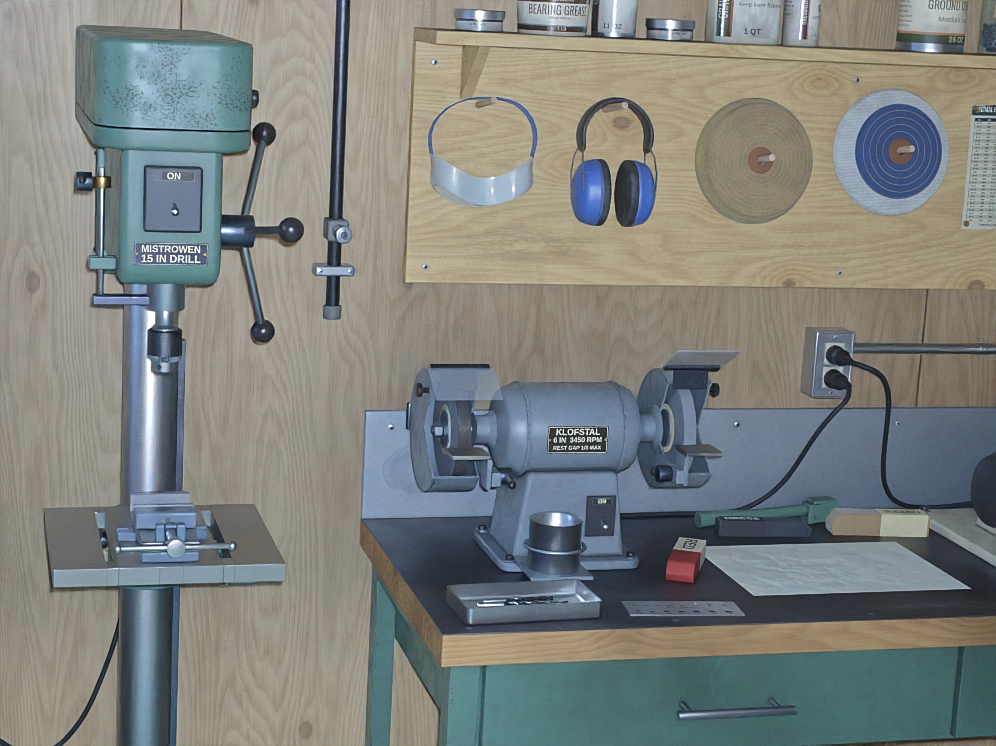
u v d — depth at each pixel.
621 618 2.560
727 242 3.024
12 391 2.807
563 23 2.765
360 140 2.863
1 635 2.875
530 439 2.716
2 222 2.755
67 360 2.818
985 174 3.113
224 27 2.780
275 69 2.810
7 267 2.769
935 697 2.690
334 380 2.927
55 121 2.746
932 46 2.934
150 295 2.402
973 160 3.103
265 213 2.849
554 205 2.939
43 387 2.817
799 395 3.133
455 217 2.903
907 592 2.744
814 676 2.634
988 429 3.219
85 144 2.763
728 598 2.671
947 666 2.685
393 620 3.014
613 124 2.937
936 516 3.105
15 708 2.903
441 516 3.001
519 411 2.722
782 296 3.090
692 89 2.958
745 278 3.044
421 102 2.854
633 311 3.029
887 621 2.623
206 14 2.769
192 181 2.327
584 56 2.904
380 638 3.014
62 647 2.903
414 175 2.874
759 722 2.627
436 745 3.093
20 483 2.837
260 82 2.808
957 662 2.705
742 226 3.025
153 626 2.662
